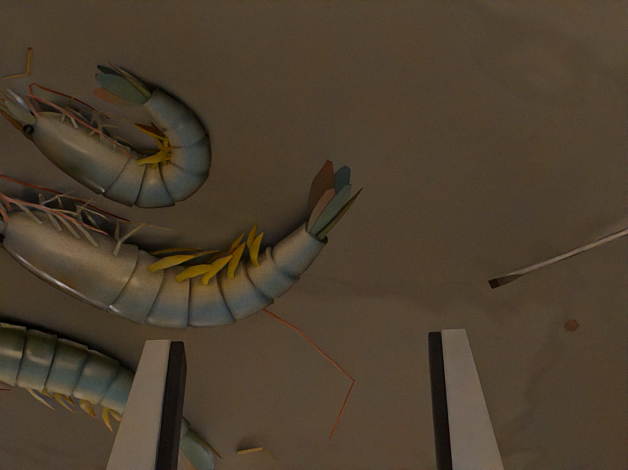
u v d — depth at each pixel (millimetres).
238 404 631
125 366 614
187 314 581
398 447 653
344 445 650
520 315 616
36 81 535
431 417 644
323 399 634
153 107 537
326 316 608
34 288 588
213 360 617
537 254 599
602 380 640
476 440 237
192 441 631
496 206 584
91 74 536
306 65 542
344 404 635
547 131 566
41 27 523
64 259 558
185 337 608
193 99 546
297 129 557
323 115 554
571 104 560
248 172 566
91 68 534
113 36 528
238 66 539
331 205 562
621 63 552
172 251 584
